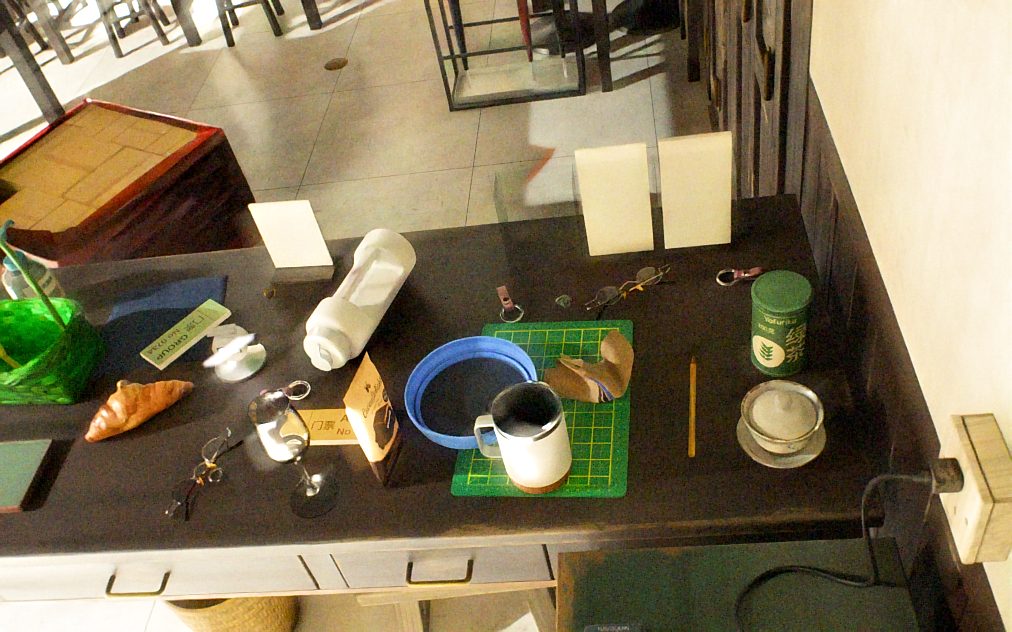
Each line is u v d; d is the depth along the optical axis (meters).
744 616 0.916
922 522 0.978
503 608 1.901
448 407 1.261
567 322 1.347
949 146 0.790
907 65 0.890
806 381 1.202
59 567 1.259
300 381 1.345
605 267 1.423
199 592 1.288
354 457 1.235
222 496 1.224
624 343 1.251
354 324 1.320
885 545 0.945
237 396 1.354
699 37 3.414
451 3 3.193
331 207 3.023
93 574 1.268
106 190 2.444
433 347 1.360
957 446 0.729
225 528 1.186
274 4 4.116
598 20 3.061
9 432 1.379
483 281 1.446
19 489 1.286
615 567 0.978
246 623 1.776
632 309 1.348
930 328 0.889
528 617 1.877
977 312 0.757
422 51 3.691
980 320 0.751
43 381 1.360
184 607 1.868
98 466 1.300
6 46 2.882
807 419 1.085
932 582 0.958
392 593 1.451
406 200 2.981
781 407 1.080
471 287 1.441
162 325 1.498
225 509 1.208
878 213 1.049
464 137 3.191
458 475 1.182
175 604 1.831
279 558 1.213
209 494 1.230
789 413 1.088
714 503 1.094
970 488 0.706
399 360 1.352
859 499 1.067
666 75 3.263
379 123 3.350
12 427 1.386
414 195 2.994
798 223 1.422
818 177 1.390
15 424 1.389
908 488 1.023
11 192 2.630
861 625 0.890
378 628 1.914
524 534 1.111
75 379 1.398
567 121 3.156
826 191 1.335
